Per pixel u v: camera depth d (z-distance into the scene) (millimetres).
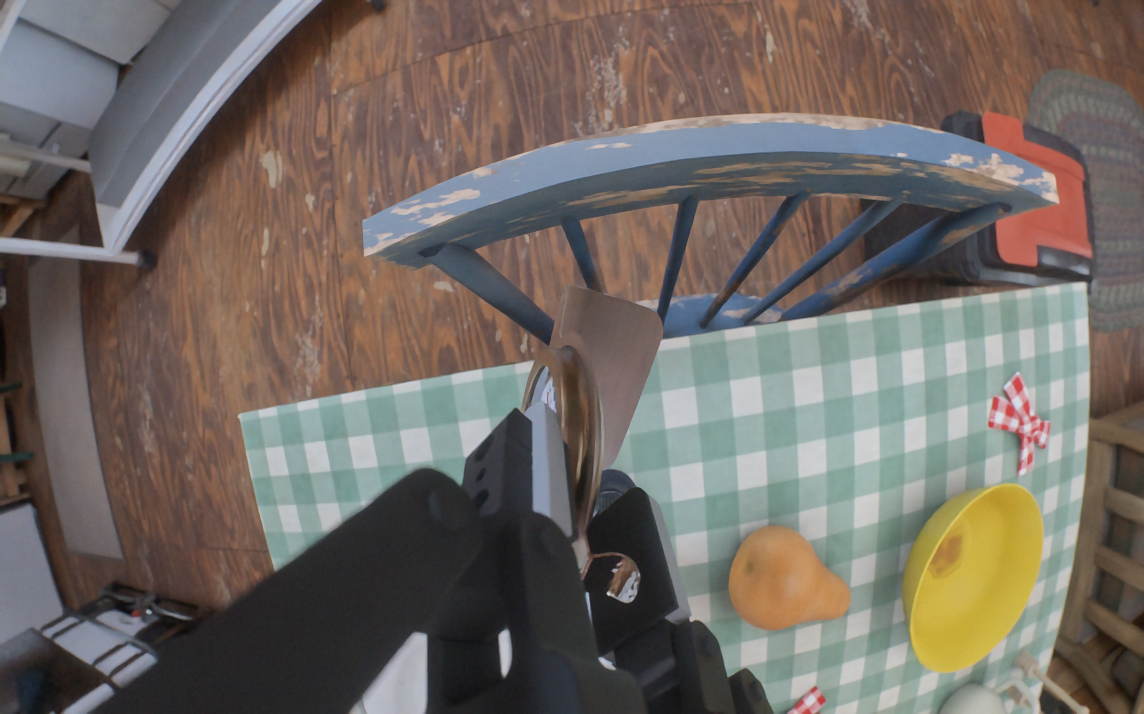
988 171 166
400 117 1070
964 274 560
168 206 1197
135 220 1006
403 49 1051
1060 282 504
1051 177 164
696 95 978
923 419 292
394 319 1121
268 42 889
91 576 1482
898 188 216
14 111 736
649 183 216
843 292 420
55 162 847
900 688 312
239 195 1152
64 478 1437
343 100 1084
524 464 86
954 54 847
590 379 101
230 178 1152
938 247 270
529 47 1014
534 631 50
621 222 1032
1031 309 266
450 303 1099
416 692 364
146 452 1305
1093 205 799
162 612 1235
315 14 1070
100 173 872
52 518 1511
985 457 285
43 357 1395
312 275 1140
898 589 305
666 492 323
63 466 1429
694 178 215
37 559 1434
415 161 1077
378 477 349
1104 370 848
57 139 1002
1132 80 678
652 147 187
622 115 1006
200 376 1228
